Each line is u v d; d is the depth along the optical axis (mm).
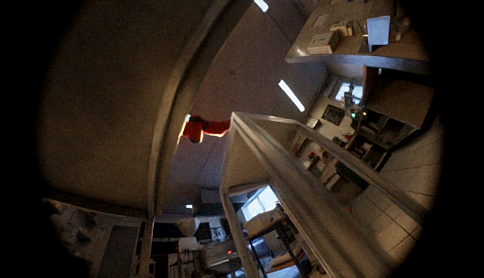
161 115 184
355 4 499
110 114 160
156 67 168
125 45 117
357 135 1692
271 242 2732
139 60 145
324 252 260
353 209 1108
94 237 1101
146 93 183
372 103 893
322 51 840
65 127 103
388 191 132
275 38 1774
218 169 3063
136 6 90
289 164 148
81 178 166
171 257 2064
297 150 3174
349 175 1616
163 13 118
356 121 1546
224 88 2005
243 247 297
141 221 2434
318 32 956
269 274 1013
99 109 142
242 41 1634
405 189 336
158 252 1969
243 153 456
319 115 3020
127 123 190
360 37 512
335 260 52
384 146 1144
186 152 2380
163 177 308
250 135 243
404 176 427
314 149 2888
